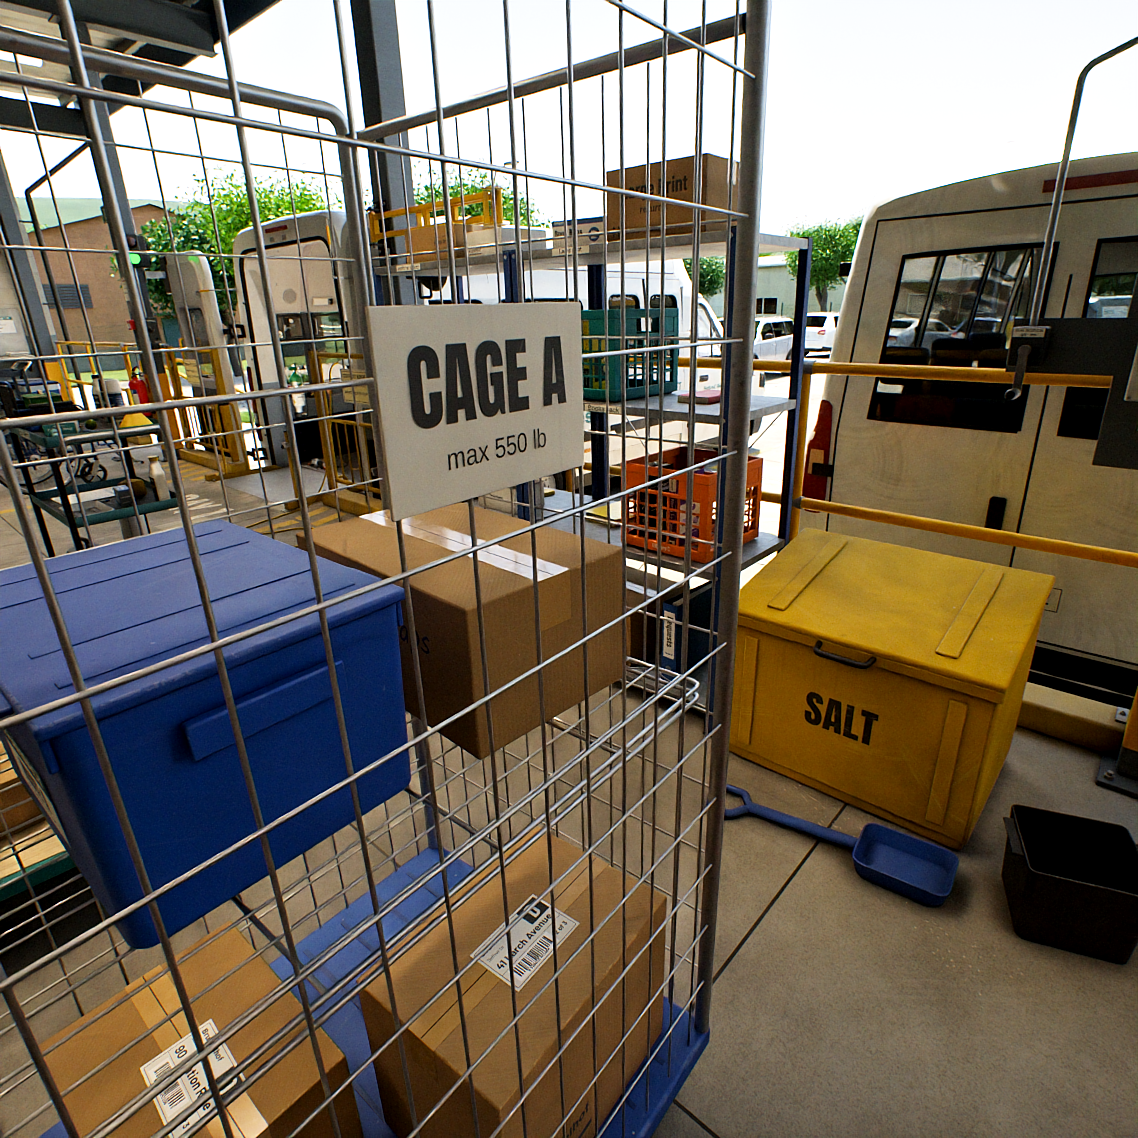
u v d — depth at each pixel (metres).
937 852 1.634
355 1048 1.083
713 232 1.708
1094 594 2.620
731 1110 1.154
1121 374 1.659
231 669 0.509
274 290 5.914
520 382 0.454
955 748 1.596
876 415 3.231
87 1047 0.900
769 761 2.003
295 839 0.591
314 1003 0.471
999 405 2.883
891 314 2.833
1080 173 2.321
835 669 1.763
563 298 6.131
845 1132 1.117
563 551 0.814
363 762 0.630
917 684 1.625
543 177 0.447
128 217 6.054
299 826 0.591
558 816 0.667
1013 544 2.098
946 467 2.851
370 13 3.097
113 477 6.080
